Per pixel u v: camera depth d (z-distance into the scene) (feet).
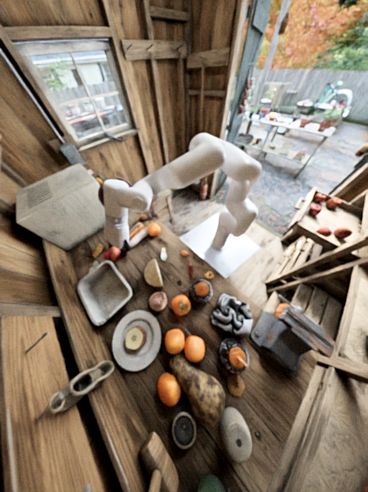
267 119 7.467
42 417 0.585
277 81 17.509
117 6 2.257
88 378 0.900
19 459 0.438
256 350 1.328
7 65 1.884
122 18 2.402
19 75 2.026
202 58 3.247
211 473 0.871
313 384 1.826
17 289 1.202
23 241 1.740
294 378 1.162
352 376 1.033
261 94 7.771
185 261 2.018
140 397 1.165
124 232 1.438
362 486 0.750
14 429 0.485
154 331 1.461
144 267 1.998
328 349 0.995
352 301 1.488
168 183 1.375
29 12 1.724
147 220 2.574
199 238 2.960
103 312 1.636
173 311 1.619
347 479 0.778
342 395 1.042
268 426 0.997
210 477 0.843
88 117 8.477
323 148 10.474
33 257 1.714
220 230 2.286
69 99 9.441
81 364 0.993
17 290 1.195
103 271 1.939
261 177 8.106
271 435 0.964
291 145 7.548
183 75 3.960
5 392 0.544
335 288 2.626
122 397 1.071
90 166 3.782
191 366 1.167
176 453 0.945
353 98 13.682
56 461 0.511
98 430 0.920
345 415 0.968
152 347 1.370
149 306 1.671
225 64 3.003
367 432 0.895
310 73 14.887
